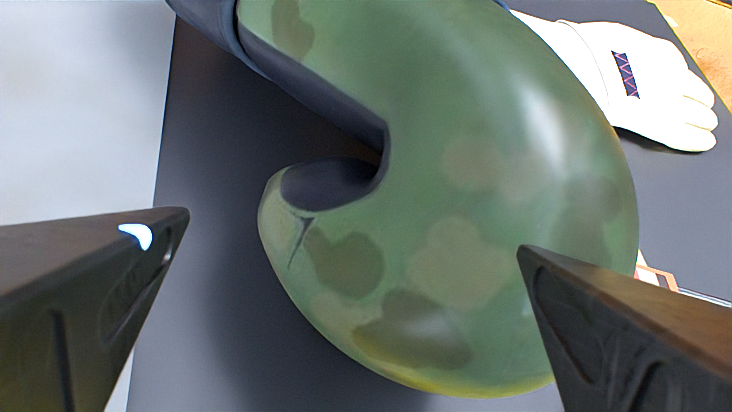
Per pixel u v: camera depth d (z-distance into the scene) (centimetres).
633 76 43.4
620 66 43.4
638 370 5.9
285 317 22.1
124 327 6.8
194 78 27.6
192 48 28.8
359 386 21.8
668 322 5.8
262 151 26.7
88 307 5.6
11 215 19.5
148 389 18.5
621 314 6.3
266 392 20.1
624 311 6.3
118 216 7.8
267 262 23.2
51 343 5.1
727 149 51.2
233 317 21.2
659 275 31.7
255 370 20.4
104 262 5.9
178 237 8.7
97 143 22.7
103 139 22.9
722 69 99.7
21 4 25.2
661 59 46.1
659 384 5.6
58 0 26.3
